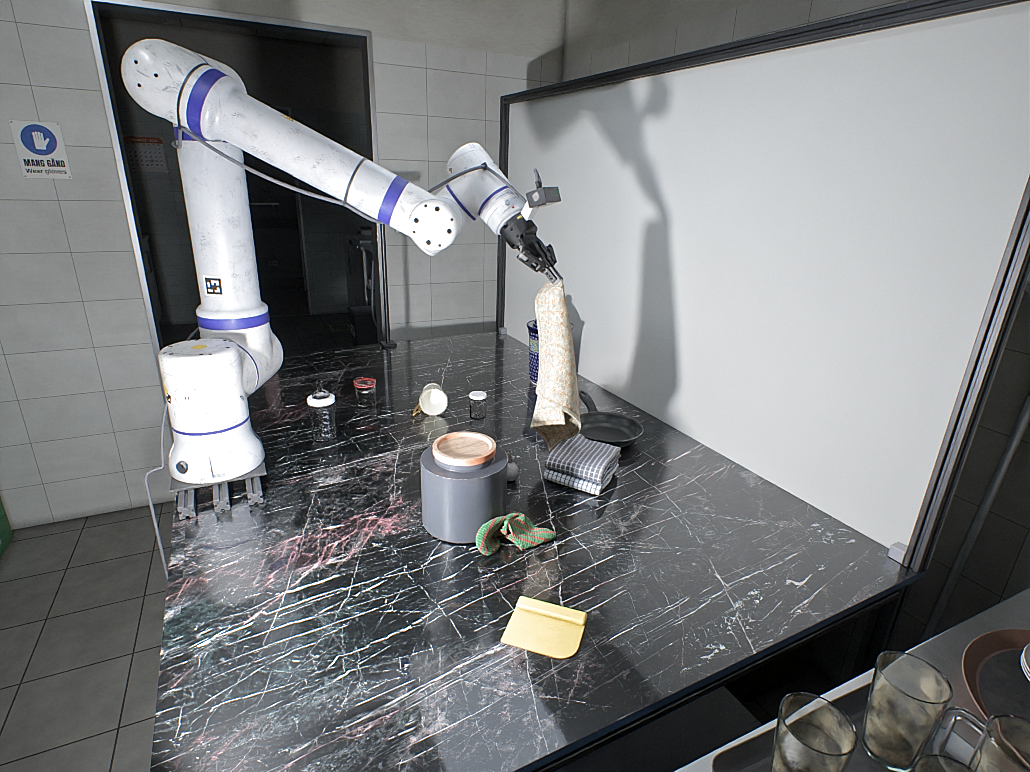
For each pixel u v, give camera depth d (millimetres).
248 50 5302
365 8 2431
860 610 1045
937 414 1041
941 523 1057
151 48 1016
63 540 2445
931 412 1050
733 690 1822
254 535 1130
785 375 1319
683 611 968
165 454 2674
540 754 721
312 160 1085
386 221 1146
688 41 2104
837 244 1166
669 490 1345
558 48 2844
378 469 1395
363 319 4391
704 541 1159
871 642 1174
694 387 1587
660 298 1663
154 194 5354
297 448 1486
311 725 748
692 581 1042
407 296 2929
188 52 1081
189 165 1205
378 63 2521
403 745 726
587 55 2683
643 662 863
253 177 7092
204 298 1313
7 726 1637
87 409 2475
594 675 838
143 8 2137
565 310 1258
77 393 2439
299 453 1460
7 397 2337
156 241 5483
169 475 2713
